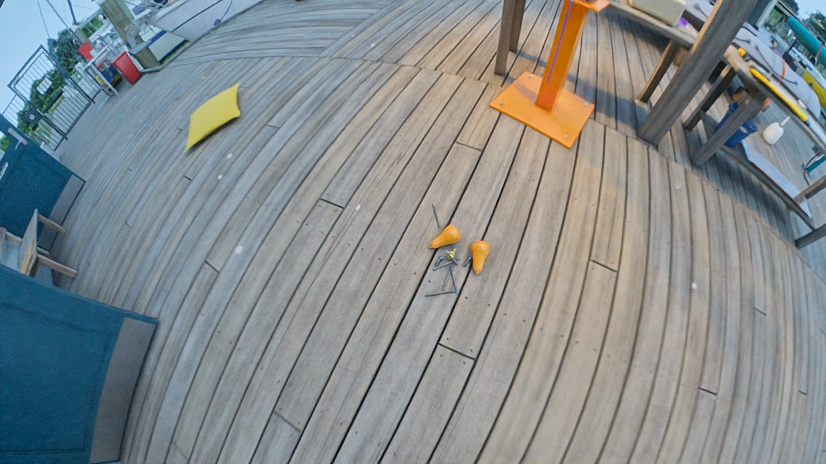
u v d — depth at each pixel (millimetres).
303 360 882
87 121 2618
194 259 1071
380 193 1121
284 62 1693
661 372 764
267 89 1553
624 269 930
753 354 698
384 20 1841
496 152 1171
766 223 942
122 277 1071
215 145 1378
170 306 984
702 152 1024
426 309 930
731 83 1587
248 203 1164
